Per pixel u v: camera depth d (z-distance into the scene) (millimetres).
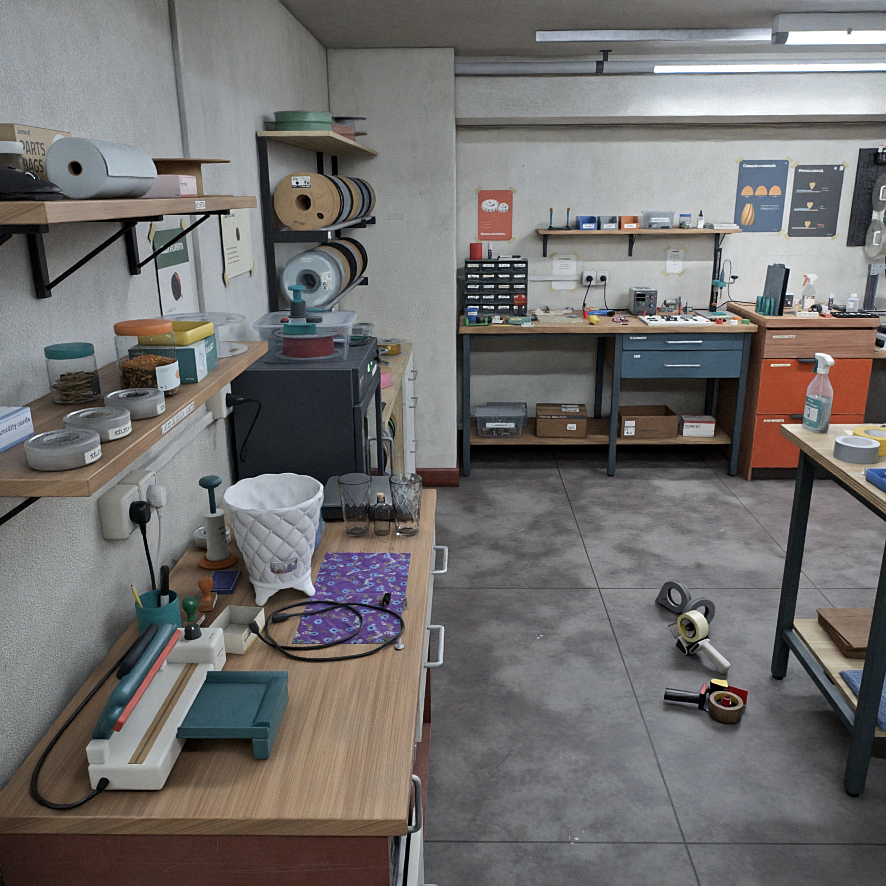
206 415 2038
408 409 4015
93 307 1450
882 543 3810
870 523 4038
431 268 4224
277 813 1043
